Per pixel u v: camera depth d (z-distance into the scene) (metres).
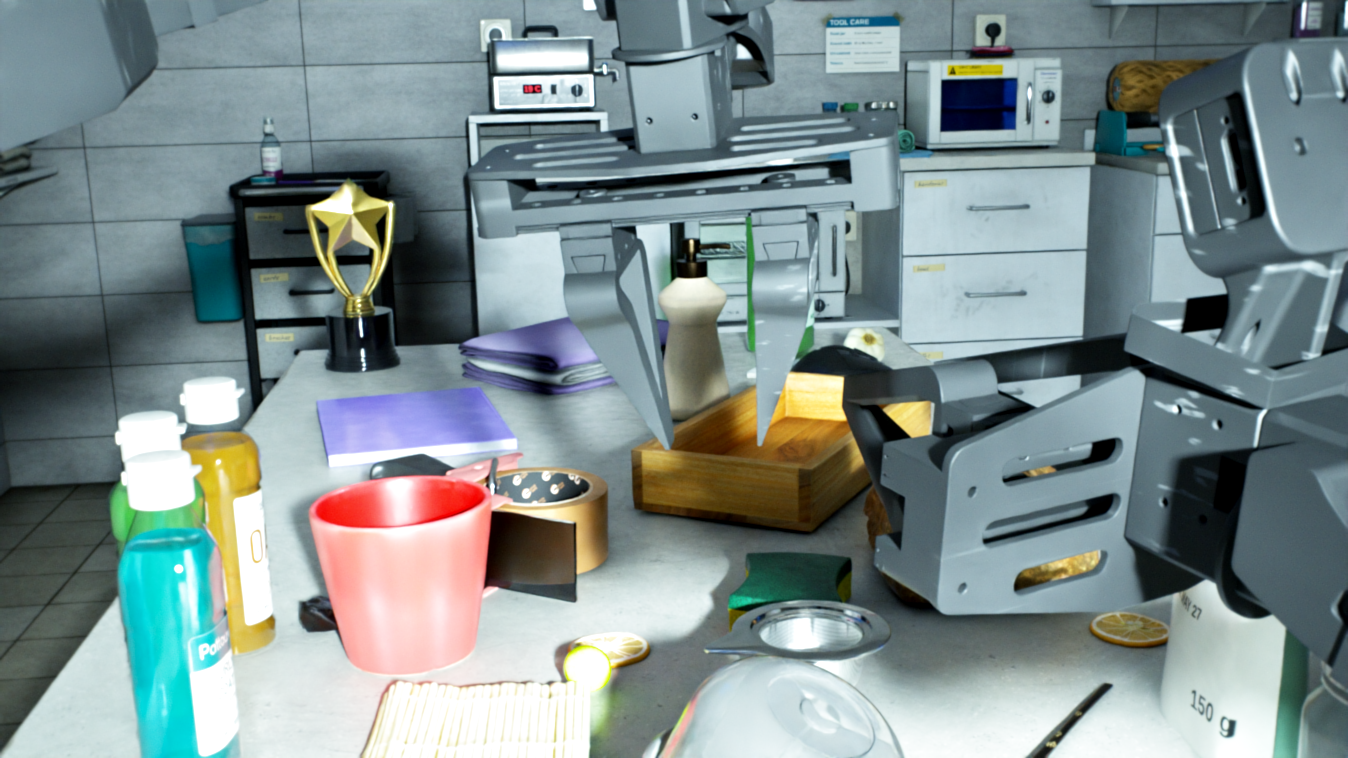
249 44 3.900
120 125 3.914
